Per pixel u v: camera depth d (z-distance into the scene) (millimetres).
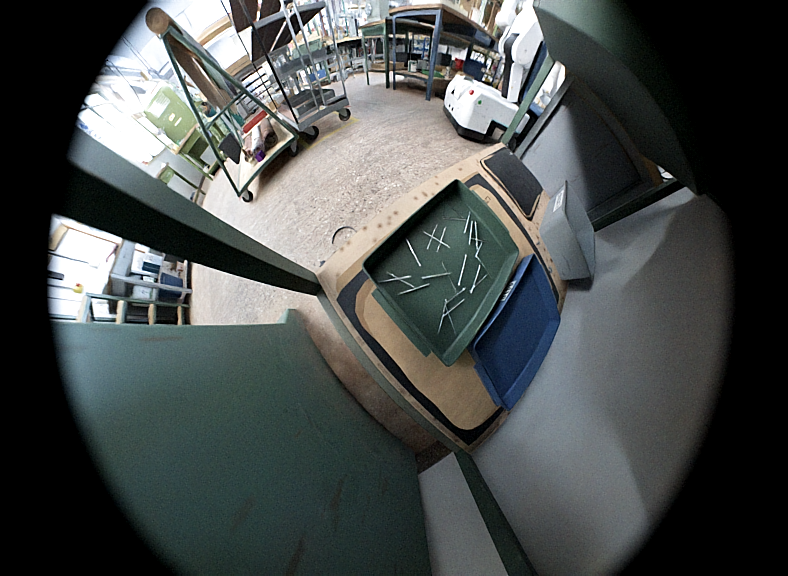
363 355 317
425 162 644
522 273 259
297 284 250
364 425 348
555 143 257
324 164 657
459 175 389
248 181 497
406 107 818
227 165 904
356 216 579
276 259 181
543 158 374
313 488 83
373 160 647
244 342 184
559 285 319
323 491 88
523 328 276
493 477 133
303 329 467
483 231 324
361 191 604
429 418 264
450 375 268
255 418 107
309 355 400
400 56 700
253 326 237
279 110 630
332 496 88
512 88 292
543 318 278
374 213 580
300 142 744
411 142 683
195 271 558
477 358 238
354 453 219
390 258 311
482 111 456
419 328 285
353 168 638
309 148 709
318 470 120
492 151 437
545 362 286
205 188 901
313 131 665
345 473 151
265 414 130
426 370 272
